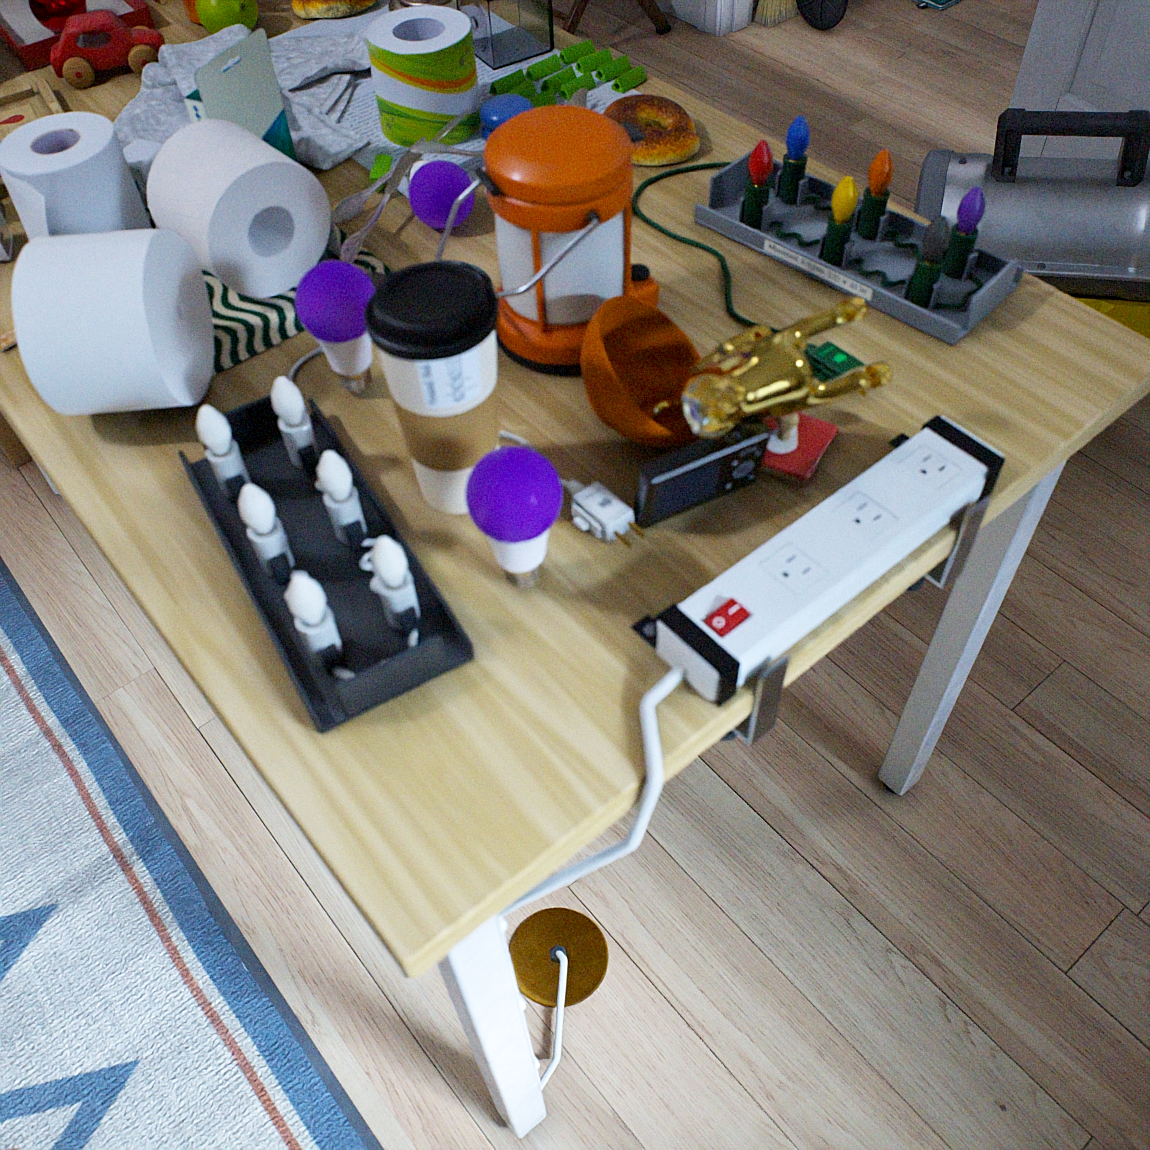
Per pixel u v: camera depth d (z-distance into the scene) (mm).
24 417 841
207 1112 1195
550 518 643
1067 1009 1237
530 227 750
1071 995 1247
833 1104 1183
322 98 1125
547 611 703
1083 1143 1148
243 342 886
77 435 825
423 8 1051
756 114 2524
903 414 807
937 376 833
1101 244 1694
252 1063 1227
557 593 712
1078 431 792
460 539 744
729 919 1320
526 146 736
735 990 1266
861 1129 1166
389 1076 1218
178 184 859
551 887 702
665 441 747
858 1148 1154
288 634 692
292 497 768
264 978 1292
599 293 805
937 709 1230
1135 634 1562
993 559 1025
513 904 729
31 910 1350
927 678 1212
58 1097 1210
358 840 606
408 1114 1192
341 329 764
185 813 1435
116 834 1414
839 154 2403
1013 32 2752
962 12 2831
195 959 1306
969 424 798
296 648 685
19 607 1663
